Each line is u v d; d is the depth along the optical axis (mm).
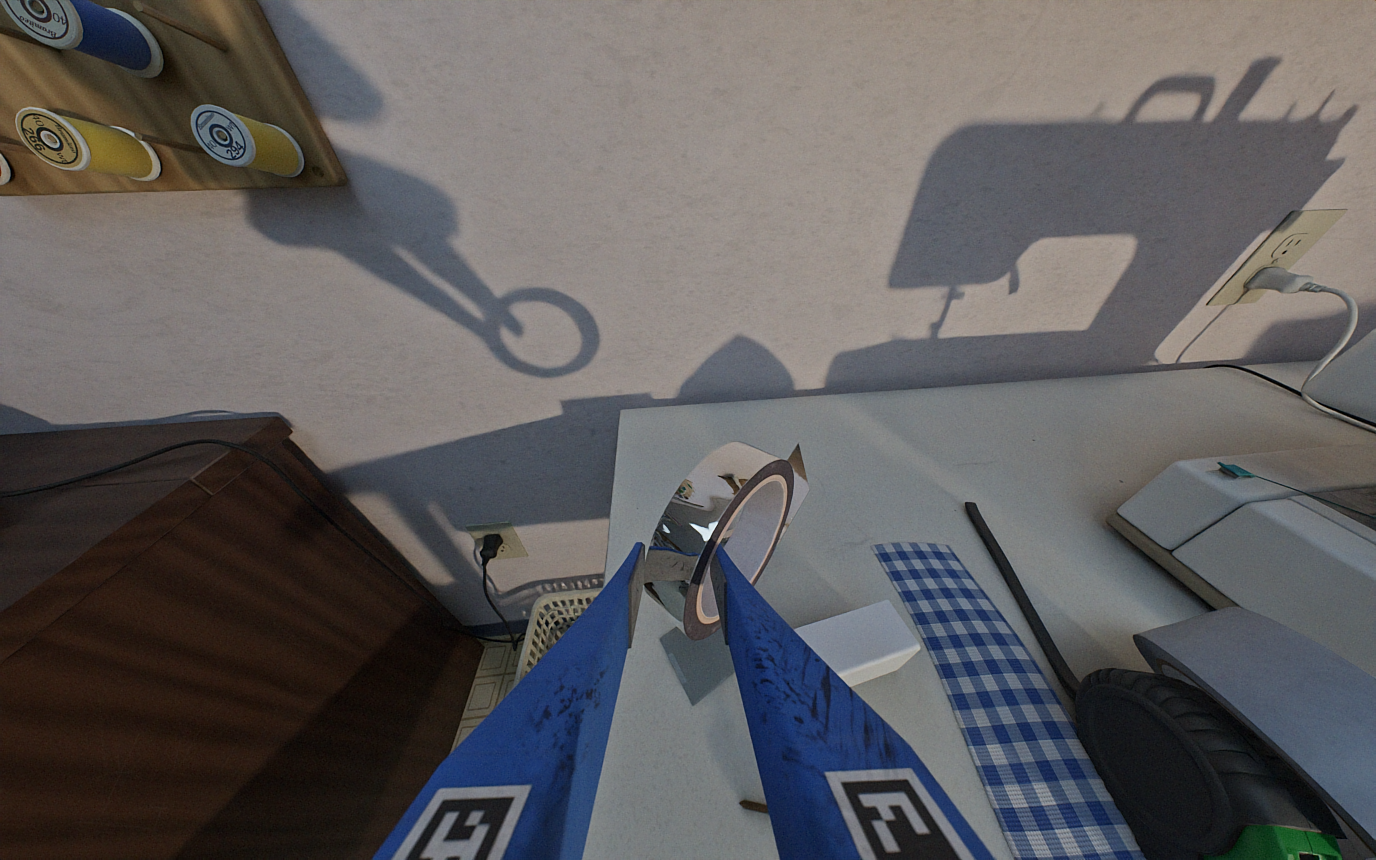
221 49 250
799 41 289
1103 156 363
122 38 229
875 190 363
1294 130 365
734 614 100
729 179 344
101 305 359
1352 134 373
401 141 304
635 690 224
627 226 361
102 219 317
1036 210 390
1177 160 372
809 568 288
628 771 194
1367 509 223
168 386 419
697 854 170
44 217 312
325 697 479
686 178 340
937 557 292
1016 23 295
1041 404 467
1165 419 436
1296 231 431
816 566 289
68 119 241
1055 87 324
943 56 303
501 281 382
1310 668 144
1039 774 189
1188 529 258
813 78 304
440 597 774
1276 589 221
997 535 309
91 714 288
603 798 186
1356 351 197
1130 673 181
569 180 333
